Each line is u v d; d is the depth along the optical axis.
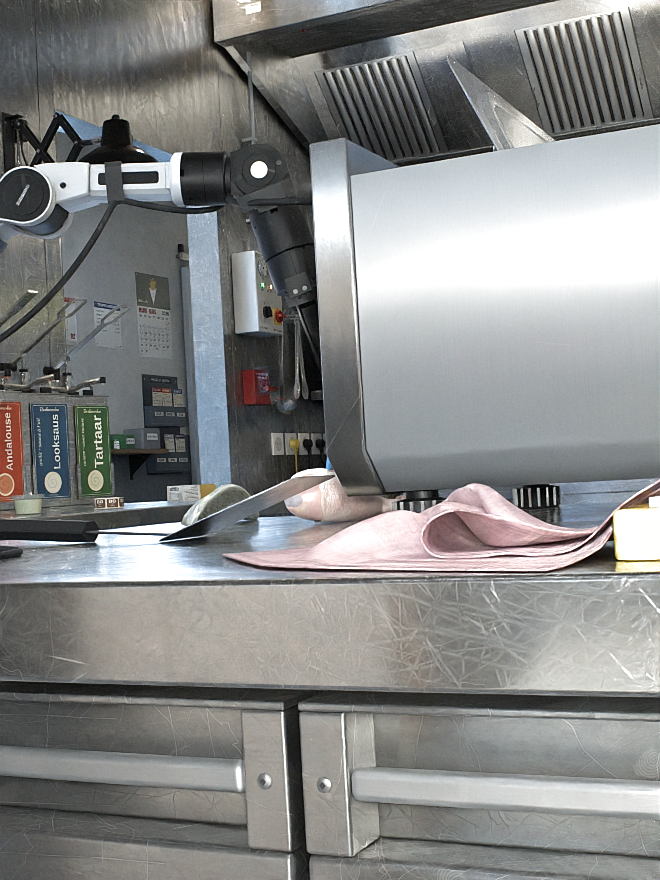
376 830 0.531
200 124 4.343
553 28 4.604
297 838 0.526
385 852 0.515
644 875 0.466
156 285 6.331
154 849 0.550
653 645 0.438
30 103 3.504
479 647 0.466
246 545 0.782
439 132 5.063
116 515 2.386
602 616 0.446
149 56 4.075
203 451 4.425
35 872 0.579
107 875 0.562
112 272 5.995
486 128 0.859
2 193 1.322
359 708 0.507
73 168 1.337
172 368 6.420
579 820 0.498
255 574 0.535
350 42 4.841
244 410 4.497
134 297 6.150
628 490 3.877
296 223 1.327
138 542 0.911
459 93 4.907
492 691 0.464
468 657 0.468
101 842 0.563
